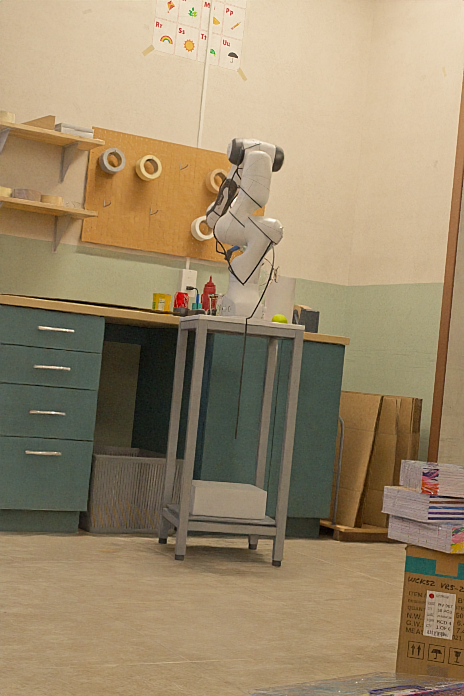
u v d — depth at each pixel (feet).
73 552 12.802
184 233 17.078
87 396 14.071
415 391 16.877
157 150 16.824
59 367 13.734
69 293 16.292
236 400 15.106
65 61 16.168
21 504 13.694
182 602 10.618
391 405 16.212
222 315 13.673
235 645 9.125
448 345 16.342
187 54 17.101
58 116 16.139
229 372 15.043
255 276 13.615
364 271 18.279
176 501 15.053
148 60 16.796
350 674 8.559
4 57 15.734
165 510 13.853
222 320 13.040
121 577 11.574
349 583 12.521
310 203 18.249
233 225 13.633
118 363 16.693
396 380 17.295
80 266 16.362
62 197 16.201
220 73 17.388
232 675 8.203
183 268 17.170
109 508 14.794
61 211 15.635
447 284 16.418
